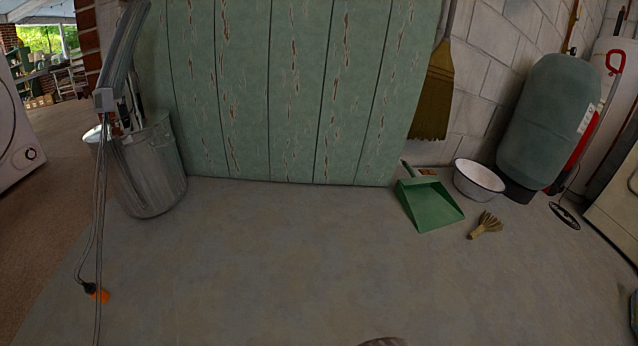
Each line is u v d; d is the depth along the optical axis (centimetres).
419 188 71.0
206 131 51.8
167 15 32.2
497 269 38.0
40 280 14.4
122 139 27.6
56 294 14.9
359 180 65.8
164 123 38.8
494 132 83.1
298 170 61.9
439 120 64.5
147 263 31.3
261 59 42.3
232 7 34.3
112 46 18.3
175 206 48.2
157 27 33.3
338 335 27.1
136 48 34.9
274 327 27.2
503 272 36.8
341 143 57.2
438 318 29.0
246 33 38.3
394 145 58.6
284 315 29.6
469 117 74.3
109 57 18.1
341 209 57.5
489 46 55.0
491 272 37.5
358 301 33.3
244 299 30.9
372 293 35.0
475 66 59.9
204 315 26.2
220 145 54.8
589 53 57.3
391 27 39.1
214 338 23.1
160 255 34.1
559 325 18.7
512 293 30.7
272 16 36.7
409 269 40.3
